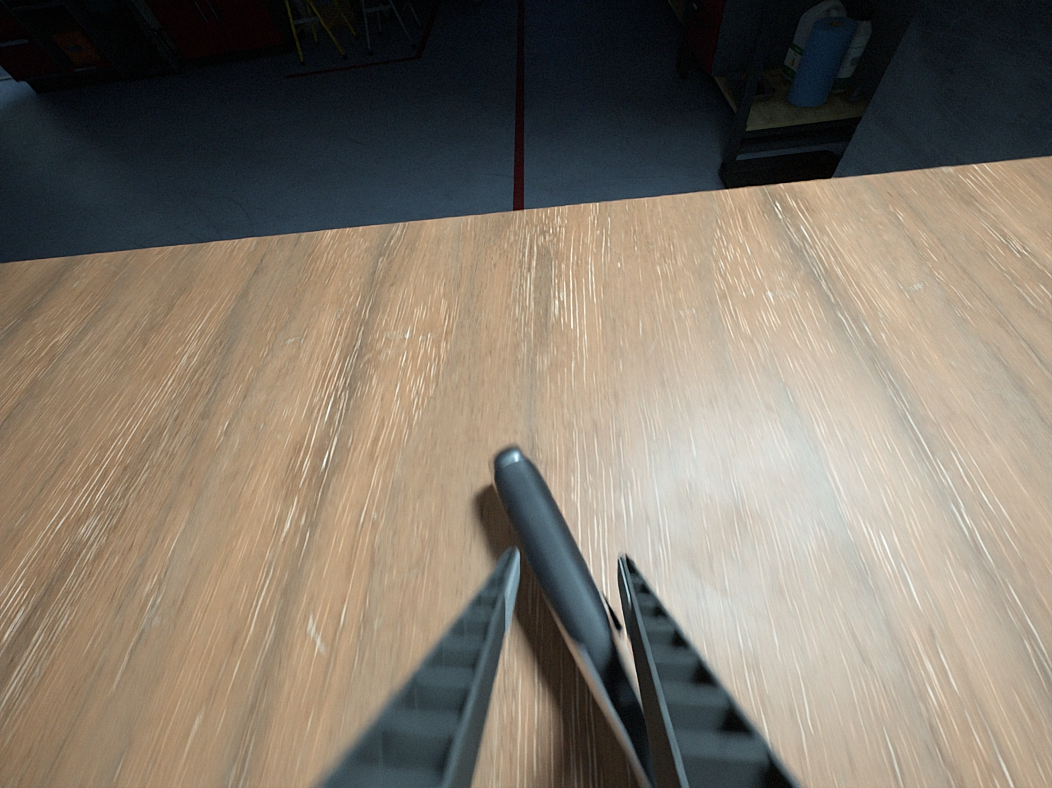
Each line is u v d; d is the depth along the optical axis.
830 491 0.207
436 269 0.335
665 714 0.092
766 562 0.193
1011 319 0.249
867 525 0.197
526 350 0.279
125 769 0.177
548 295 0.305
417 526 0.221
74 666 0.202
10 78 3.812
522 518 0.174
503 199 1.848
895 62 0.853
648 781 0.126
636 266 0.311
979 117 0.694
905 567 0.186
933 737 0.155
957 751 0.152
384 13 3.427
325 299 0.331
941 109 0.760
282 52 3.297
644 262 0.312
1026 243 0.280
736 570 0.193
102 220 2.158
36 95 3.445
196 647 0.201
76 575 0.228
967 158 0.719
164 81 3.268
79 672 0.201
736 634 0.179
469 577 0.204
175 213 2.111
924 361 0.240
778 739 0.159
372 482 0.238
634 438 0.235
